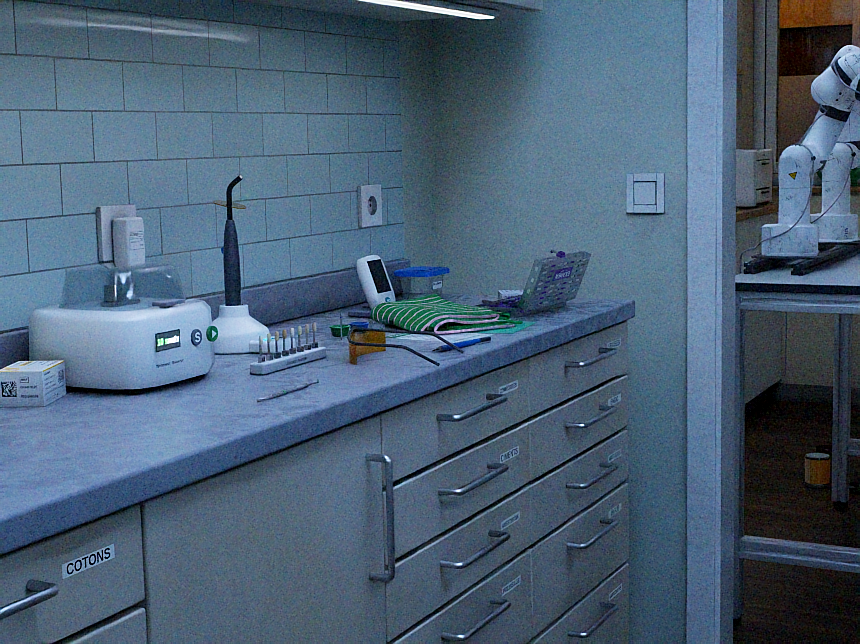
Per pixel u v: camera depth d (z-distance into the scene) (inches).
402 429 75.24
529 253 118.10
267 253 98.27
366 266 99.94
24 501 50.23
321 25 103.47
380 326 95.54
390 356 82.12
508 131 117.57
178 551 57.94
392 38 113.22
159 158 87.10
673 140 111.26
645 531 116.52
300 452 66.13
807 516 176.43
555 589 96.28
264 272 98.02
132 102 84.57
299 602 66.57
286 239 100.38
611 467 101.60
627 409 108.42
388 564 71.90
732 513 116.58
